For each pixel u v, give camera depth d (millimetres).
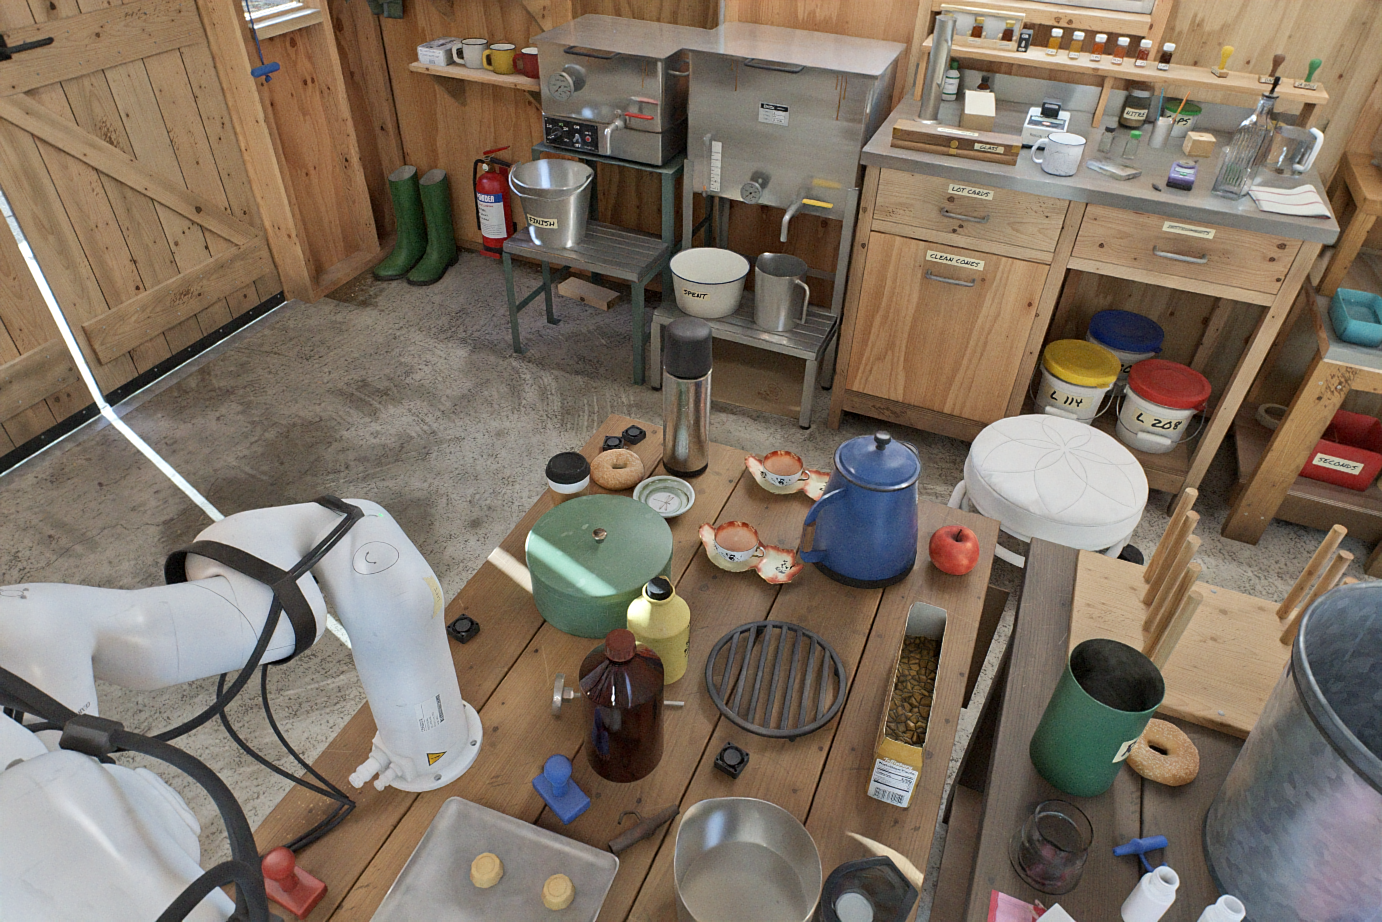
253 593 761
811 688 1121
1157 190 2080
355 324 3223
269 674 2012
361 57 3340
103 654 681
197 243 2913
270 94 3011
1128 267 2175
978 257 2304
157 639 705
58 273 2518
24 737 471
